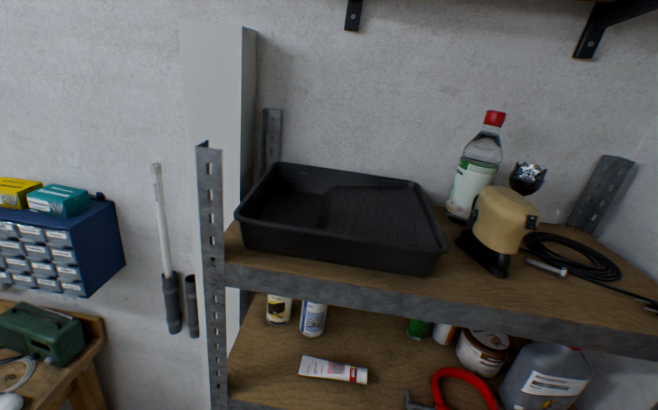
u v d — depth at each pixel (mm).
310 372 645
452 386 658
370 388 634
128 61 691
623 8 493
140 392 1224
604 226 683
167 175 800
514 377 605
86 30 675
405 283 451
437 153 691
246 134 664
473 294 444
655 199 586
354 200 618
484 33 586
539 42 581
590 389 661
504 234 470
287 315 754
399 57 621
